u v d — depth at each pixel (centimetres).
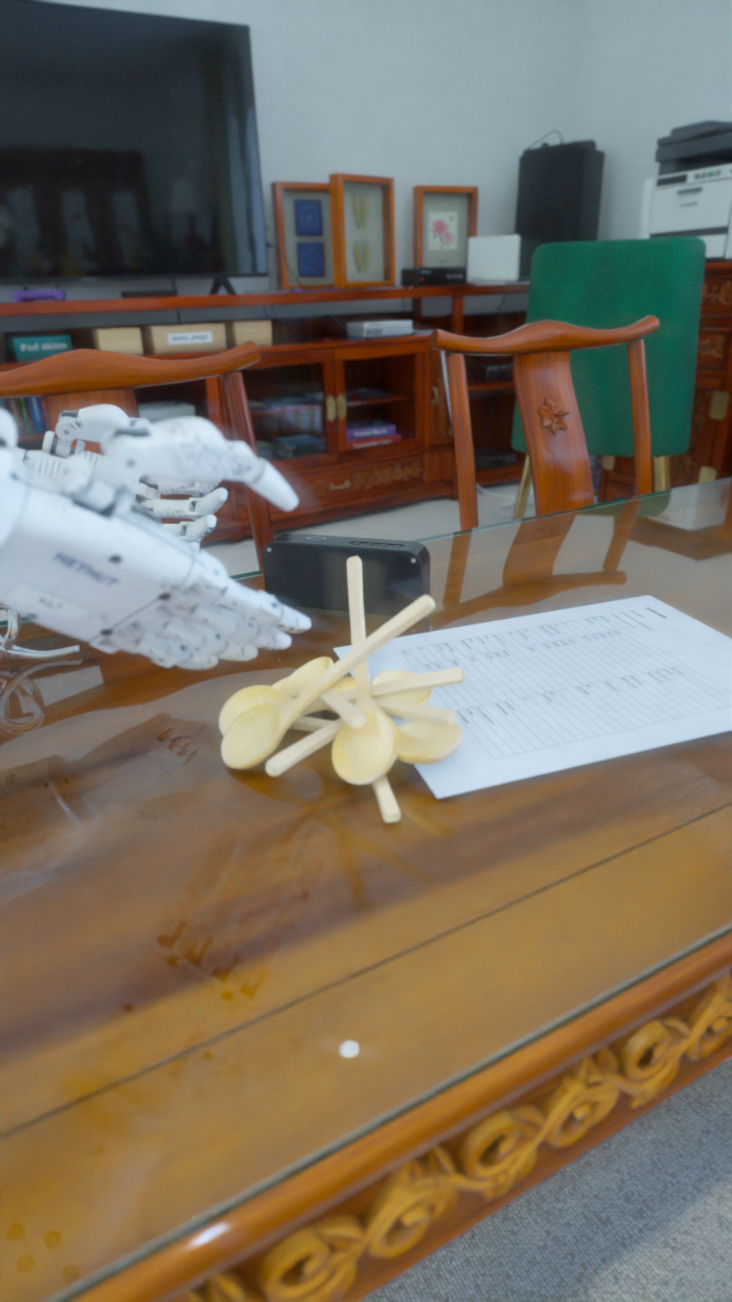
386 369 312.2
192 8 247.0
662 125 289.7
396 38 279.2
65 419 54.3
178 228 245.6
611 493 299.0
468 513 101.5
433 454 303.9
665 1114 81.5
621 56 298.4
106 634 36.8
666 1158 77.4
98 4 235.4
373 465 287.9
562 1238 71.3
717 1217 72.4
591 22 306.9
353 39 272.6
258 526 88.7
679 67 278.3
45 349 238.2
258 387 293.2
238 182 248.8
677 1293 67.1
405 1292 67.8
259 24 257.4
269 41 260.6
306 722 47.8
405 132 293.3
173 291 239.3
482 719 49.6
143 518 33.0
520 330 101.3
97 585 33.1
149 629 38.1
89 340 259.8
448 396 294.7
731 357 240.1
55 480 30.6
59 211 228.9
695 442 259.7
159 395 277.2
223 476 32.9
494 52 297.8
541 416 105.5
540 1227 72.1
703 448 256.6
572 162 287.1
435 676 44.6
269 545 66.1
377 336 282.1
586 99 317.6
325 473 277.4
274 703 45.8
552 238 302.2
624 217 314.6
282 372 295.5
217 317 286.2
